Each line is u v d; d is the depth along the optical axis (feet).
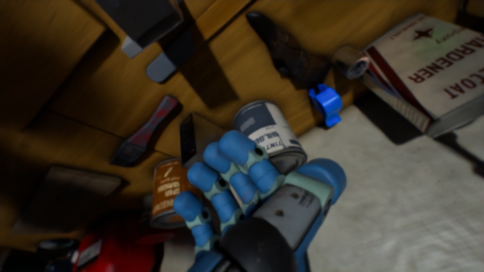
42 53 0.616
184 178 1.233
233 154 0.272
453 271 0.788
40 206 1.267
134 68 0.764
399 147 1.076
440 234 0.851
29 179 1.116
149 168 1.336
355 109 1.322
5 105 0.715
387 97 0.900
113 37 0.662
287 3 0.718
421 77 0.765
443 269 0.806
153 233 1.411
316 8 0.760
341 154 1.257
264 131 0.926
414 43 0.835
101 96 0.823
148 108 0.934
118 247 1.572
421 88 0.750
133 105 0.899
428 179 0.948
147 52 0.729
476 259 0.765
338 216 1.124
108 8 0.372
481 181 0.840
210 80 0.898
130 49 0.452
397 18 0.890
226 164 0.309
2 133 0.842
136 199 1.651
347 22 0.842
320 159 0.229
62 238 1.907
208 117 1.087
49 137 0.921
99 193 1.325
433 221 0.880
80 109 0.846
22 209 1.337
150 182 1.488
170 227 1.276
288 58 0.826
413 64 0.803
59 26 0.573
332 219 1.137
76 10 0.555
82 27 0.589
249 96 1.040
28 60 0.621
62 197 1.249
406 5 0.849
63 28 0.579
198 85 0.903
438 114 0.690
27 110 0.751
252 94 1.034
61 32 0.586
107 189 1.310
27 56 0.612
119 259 1.523
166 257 1.901
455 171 0.901
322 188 0.176
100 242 1.654
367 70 0.942
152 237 1.465
